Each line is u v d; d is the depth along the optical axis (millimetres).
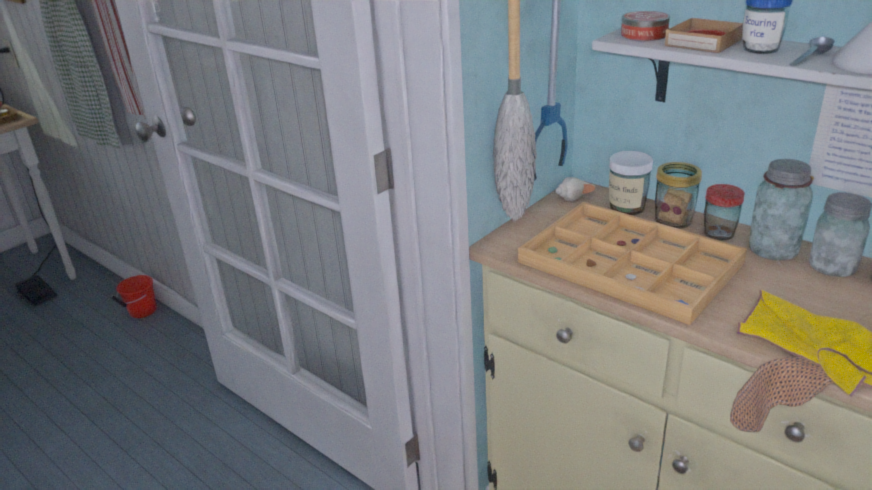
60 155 3085
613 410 1436
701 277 1325
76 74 2468
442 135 1355
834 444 1143
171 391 2481
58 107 2874
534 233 1547
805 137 1380
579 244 1484
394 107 1410
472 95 1380
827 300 1277
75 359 2670
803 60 1218
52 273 3231
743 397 1208
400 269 1627
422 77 1327
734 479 1306
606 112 1643
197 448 2238
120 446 2265
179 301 2841
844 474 1153
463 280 1515
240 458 2191
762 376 1153
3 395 2514
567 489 1638
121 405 2433
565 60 1602
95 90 2473
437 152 1383
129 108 2312
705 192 1564
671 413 1356
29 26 2728
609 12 1537
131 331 2805
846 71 1155
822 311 1250
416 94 1355
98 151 2791
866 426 1094
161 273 2886
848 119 1315
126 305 2811
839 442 1135
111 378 2561
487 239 1536
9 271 3269
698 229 1522
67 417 2396
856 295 1285
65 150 3021
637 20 1372
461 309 1544
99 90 2423
